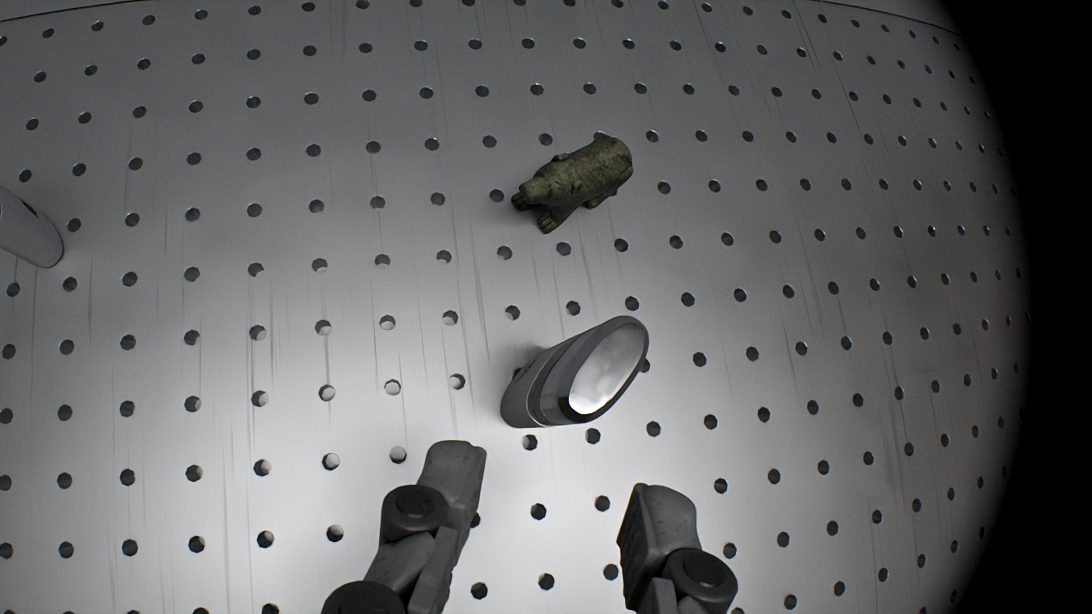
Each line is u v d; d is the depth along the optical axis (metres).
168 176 0.216
